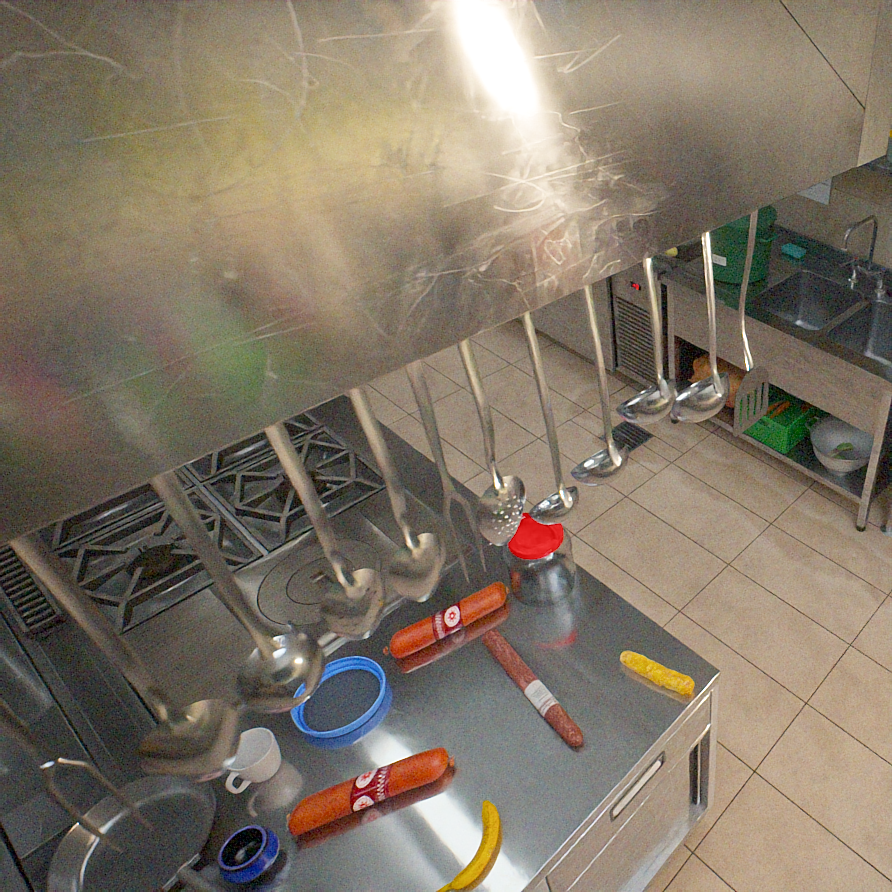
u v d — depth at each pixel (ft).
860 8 2.846
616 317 12.005
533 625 5.815
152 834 4.403
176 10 1.192
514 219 1.914
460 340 1.932
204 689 5.123
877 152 3.474
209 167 1.318
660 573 9.866
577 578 6.223
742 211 2.758
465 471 11.066
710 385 3.647
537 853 4.521
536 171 1.909
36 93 1.100
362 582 2.224
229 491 6.866
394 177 1.605
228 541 6.453
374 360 1.749
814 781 7.826
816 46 2.710
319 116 1.432
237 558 6.033
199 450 1.505
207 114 1.283
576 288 2.206
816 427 11.695
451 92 1.632
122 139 1.203
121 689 5.125
